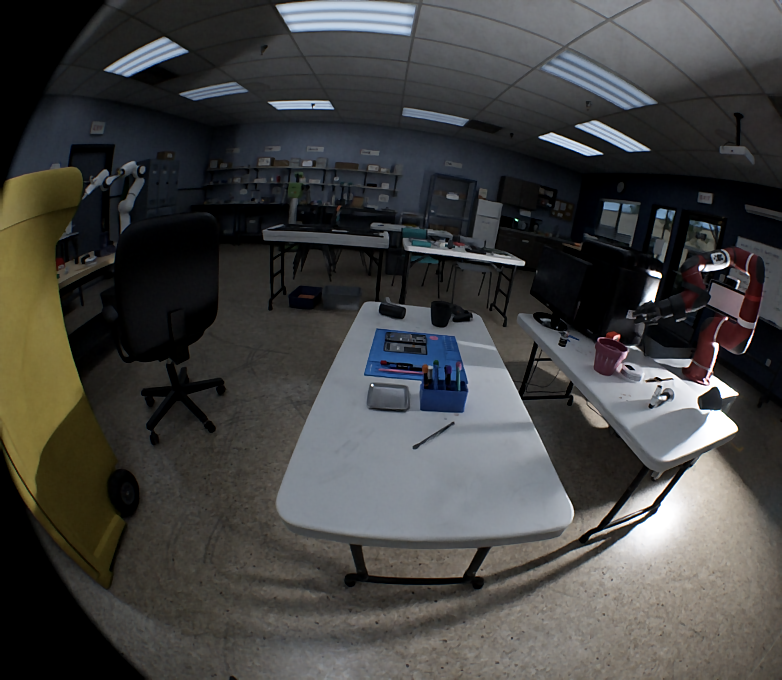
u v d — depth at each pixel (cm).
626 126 301.7
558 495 56.6
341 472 53.1
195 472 84.2
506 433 75.0
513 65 226.5
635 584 75.0
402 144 572.7
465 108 389.8
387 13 146.8
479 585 75.8
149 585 26.1
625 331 143.7
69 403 28.3
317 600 59.3
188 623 24.8
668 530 99.8
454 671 44.9
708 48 92.2
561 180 686.3
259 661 27.9
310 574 67.8
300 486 46.7
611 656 45.7
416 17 154.2
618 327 141.4
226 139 449.1
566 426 177.6
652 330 425.9
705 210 362.7
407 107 410.4
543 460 66.9
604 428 179.3
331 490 48.2
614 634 54.8
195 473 83.8
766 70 71.0
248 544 68.2
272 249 241.6
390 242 589.4
